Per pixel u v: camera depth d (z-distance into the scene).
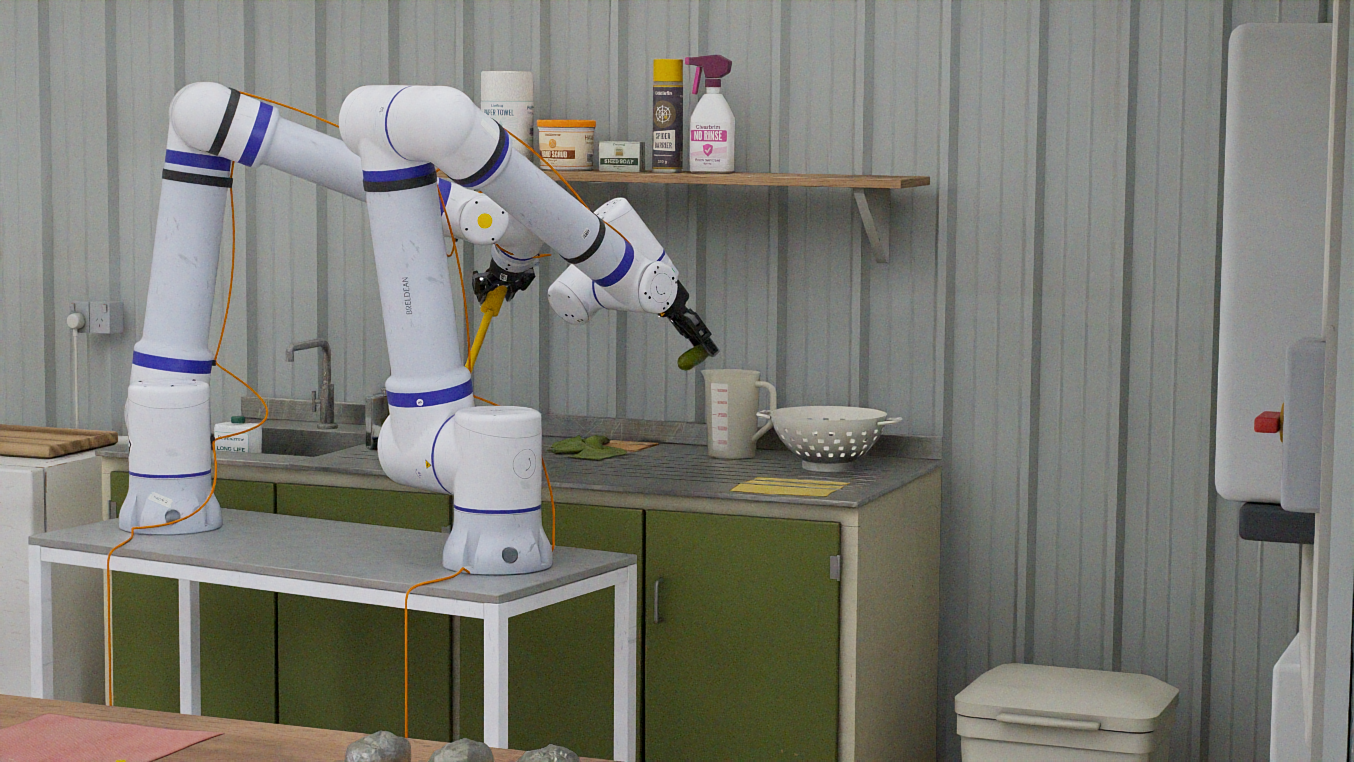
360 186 5.126
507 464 4.643
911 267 5.619
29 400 6.471
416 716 5.373
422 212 4.689
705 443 5.735
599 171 5.676
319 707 5.453
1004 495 5.599
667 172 5.613
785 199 5.700
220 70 6.180
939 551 5.575
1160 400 5.457
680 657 5.146
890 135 5.607
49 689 5.038
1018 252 5.533
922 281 5.615
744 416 5.518
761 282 5.748
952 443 5.628
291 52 6.108
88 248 6.364
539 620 5.249
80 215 6.362
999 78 5.509
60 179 6.372
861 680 5.077
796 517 5.050
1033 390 5.534
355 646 5.407
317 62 6.063
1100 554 5.536
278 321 6.194
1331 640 2.298
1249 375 2.821
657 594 5.116
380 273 4.731
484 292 5.572
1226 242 2.821
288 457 5.507
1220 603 5.455
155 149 6.267
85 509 5.896
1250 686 5.450
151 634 5.584
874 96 5.612
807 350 5.725
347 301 6.122
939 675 5.670
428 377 4.745
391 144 4.619
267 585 4.719
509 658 5.282
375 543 4.955
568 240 4.785
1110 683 5.175
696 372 5.800
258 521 5.191
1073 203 5.480
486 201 5.174
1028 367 5.524
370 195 4.695
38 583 5.000
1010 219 5.532
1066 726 5.018
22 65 6.378
